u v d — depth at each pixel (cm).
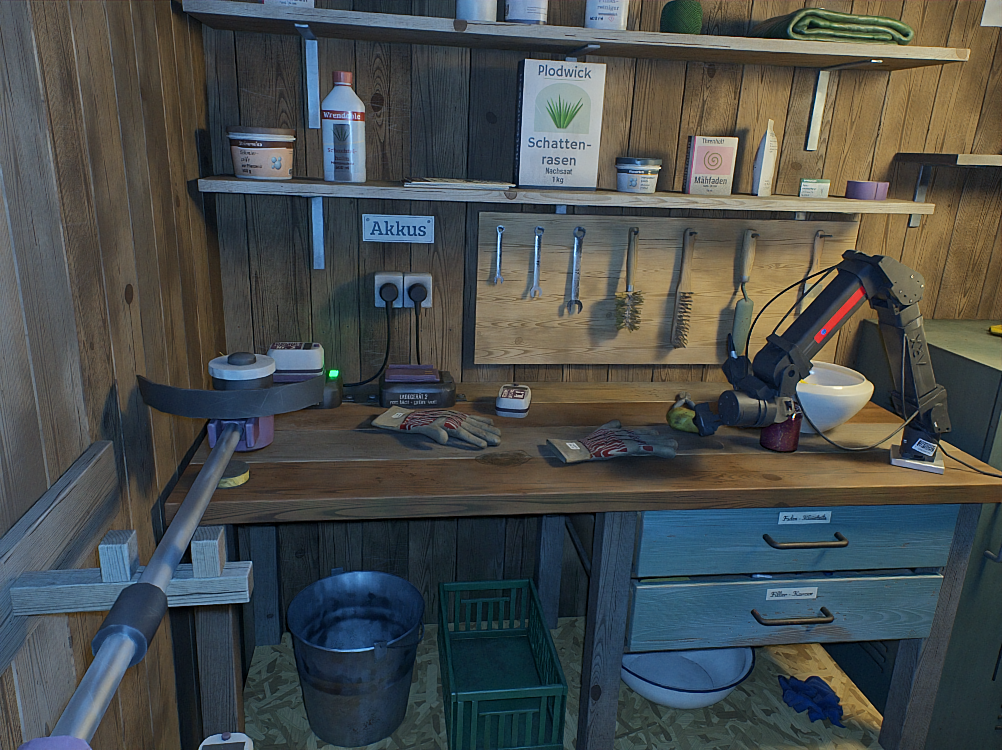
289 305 174.0
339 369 180.2
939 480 141.0
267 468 132.9
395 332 179.4
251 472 131.1
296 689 176.2
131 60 112.0
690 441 153.9
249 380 109.3
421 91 164.3
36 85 81.9
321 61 159.8
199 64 152.2
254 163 147.5
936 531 144.8
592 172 161.0
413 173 169.2
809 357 129.9
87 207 94.9
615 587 140.8
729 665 184.3
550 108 155.4
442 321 180.3
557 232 175.6
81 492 87.2
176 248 134.1
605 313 183.3
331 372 169.1
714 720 172.7
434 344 181.7
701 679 184.9
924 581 147.9
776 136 178.5
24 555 73.9
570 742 164.3
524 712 156.3
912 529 143.8
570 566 205.9
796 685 179.8
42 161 83.0
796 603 145.3
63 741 49.3
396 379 165.4
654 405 174.4
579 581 207.7
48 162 84.4
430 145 167.9
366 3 157.8
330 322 176.5
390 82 162.9
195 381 146.7
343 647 178.0
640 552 137.0
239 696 139.1
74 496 85.3
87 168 95.1
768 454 149.1
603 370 190.0
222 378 108.3
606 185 176.1
